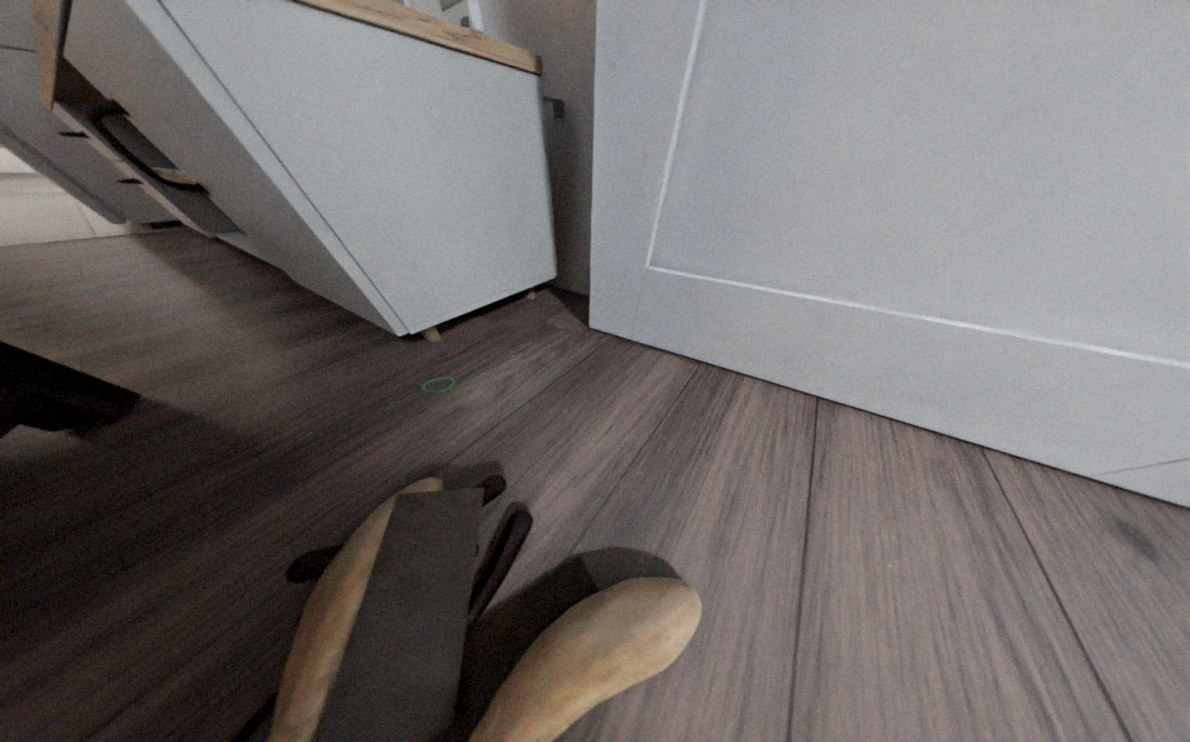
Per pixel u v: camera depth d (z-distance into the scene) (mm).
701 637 212
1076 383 268
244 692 187
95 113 346
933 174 230
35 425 340
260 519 276
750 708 185
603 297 507
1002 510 294
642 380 461
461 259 445
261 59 219
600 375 470
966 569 251
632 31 251
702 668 199
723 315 410
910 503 299
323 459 332
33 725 175
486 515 283
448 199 383
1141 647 211
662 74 261
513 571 245
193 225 940
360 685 164
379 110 285
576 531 272
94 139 744
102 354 498
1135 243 206
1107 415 274
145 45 200
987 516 289
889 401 375
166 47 190
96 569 241
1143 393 251
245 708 182
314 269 417
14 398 303
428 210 370
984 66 188
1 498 290
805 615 224
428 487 261
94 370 461
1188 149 174
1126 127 179
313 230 293
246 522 274
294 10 219
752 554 258
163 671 194
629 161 327
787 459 342
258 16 209
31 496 292
